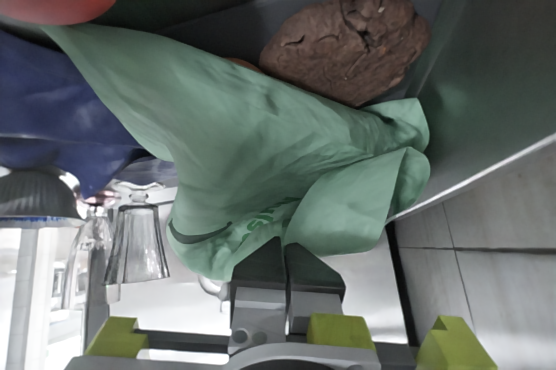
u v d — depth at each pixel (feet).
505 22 0.434
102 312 1.974
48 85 0.613
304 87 0.623
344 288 0.424
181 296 1.853
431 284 1.269
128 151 0.944
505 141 0.478
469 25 0.530
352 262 1.663
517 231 0.607
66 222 1.343
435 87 0.721
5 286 6.438
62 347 9.895
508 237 0.642
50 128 0.653
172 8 0.486
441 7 0.544
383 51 0.534
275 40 0.536
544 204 0.517
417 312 1.612
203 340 0.401
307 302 0.408
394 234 1.918
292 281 0.428
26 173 1.117
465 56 0.560
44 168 1.143
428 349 0.383
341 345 0.330
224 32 0.534
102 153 0.953
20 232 7.667
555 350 0.548
